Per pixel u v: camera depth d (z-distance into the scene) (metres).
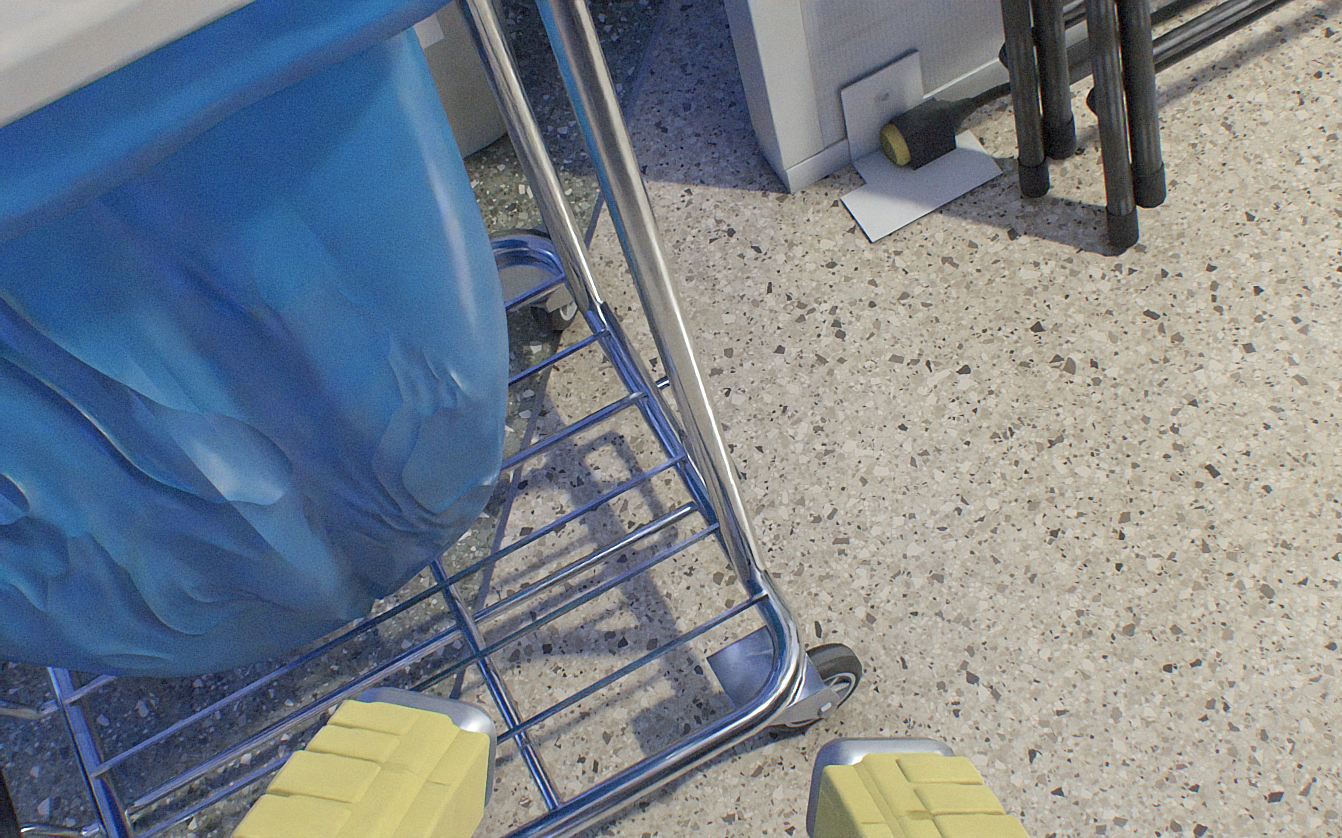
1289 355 1.429
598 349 1.537
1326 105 1.531
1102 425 1.427
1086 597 1.364
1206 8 1.598
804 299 1.527
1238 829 1.266
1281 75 1.552
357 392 0.869
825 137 1.546
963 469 1.429
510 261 1.466
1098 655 1.341
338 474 0.951
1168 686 1.322
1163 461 1.405
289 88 0.691
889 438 1.453
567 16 0.799
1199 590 1.352
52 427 0.796
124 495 0.863
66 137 0.612
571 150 1.641
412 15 0.642
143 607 0.961
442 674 1.281
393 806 0.232
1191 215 1.503
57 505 0.846
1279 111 1.536
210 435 0.860
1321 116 1.527
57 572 0.891
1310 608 1.331
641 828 1.337
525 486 1.487
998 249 1.518
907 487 1.430
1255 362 1.431
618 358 1.387
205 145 0.694
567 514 1.324
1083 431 1.428
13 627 0.907
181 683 1.455
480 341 0.895
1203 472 1.395
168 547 0.927
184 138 0.633
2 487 0.813
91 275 0.729
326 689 1.431
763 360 1.506
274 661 1.450
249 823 0.223
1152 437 1.415
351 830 0.225
